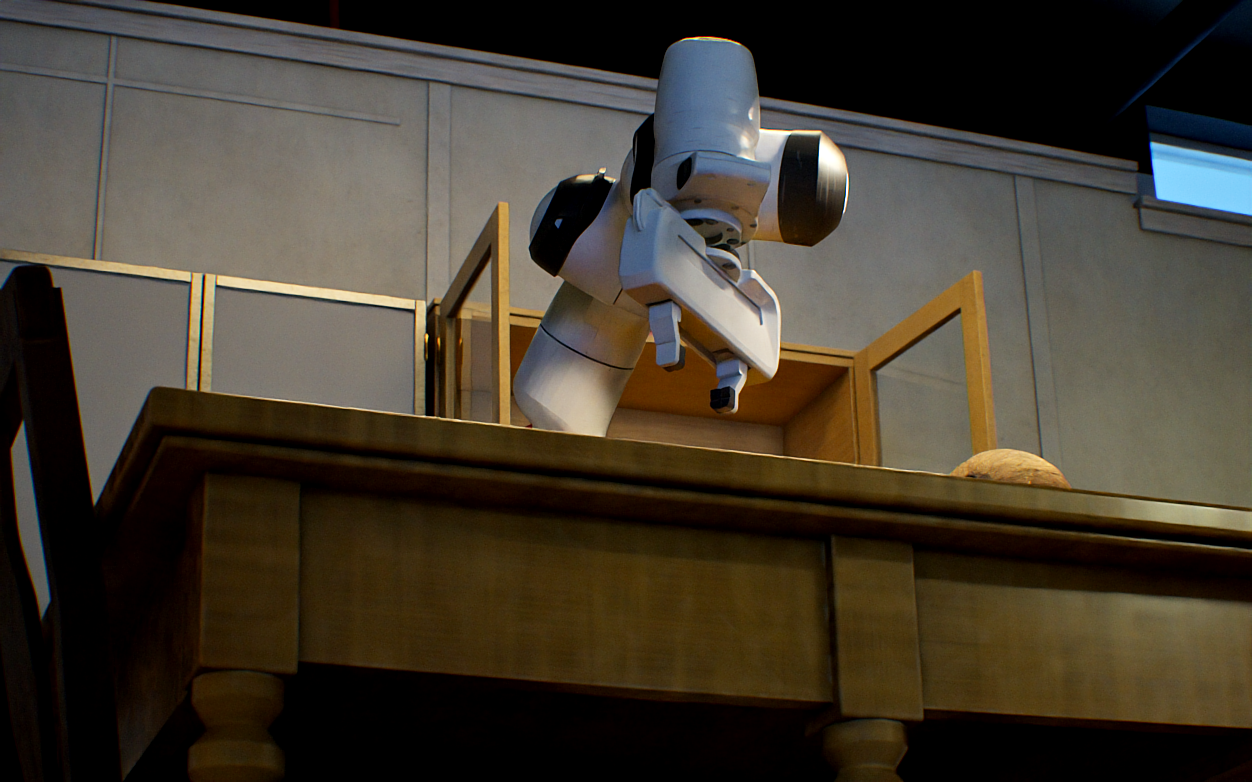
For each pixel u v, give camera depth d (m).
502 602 1.592
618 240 2.474
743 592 1.657
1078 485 5.167
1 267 4.128
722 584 1.653
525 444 1.576
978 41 6.244
